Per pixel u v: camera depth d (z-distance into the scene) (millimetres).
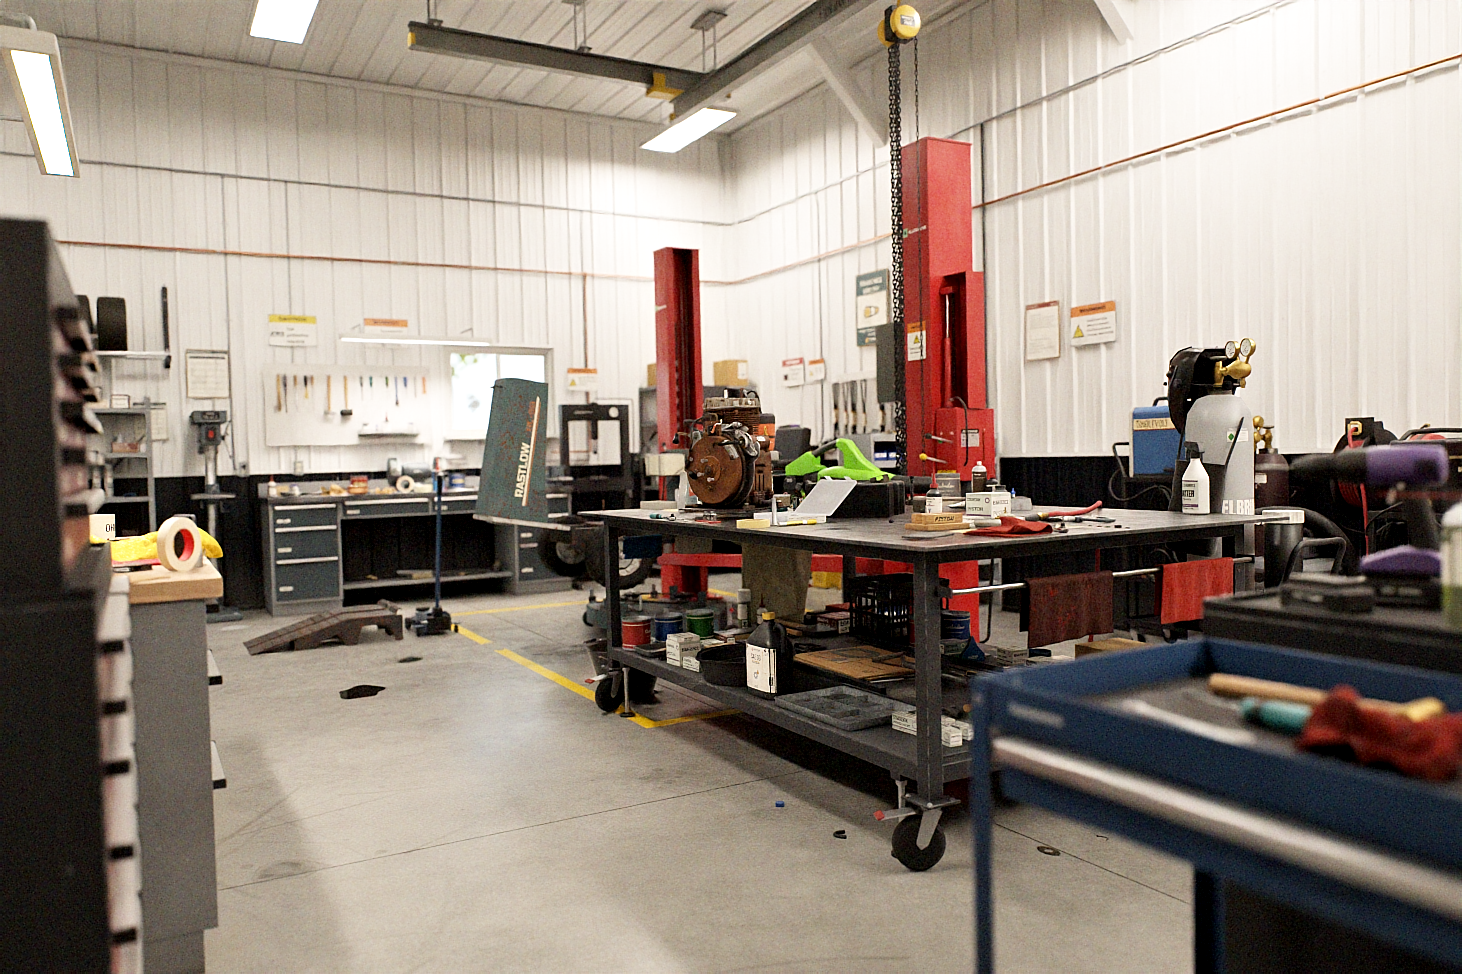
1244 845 1021
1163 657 1521
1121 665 1477
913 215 5557
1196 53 5905
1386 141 5047
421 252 9002
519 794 3612
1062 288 6831
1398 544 5068
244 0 7190
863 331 8661
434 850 3113
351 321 8729
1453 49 4779
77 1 7143
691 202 10273
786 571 5234
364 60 8317
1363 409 5174
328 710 4906
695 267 8264
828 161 9044
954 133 7613
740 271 10411
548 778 3784
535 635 6837
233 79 8254
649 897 2745
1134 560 6393
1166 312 6147
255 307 8367
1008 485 7315
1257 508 5009
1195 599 3287
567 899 2745
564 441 9285
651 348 10085
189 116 8119
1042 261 6972
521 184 9420
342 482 8676
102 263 7849
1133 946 2413
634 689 4940
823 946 2450
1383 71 5047
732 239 10483
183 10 7324
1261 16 5575
